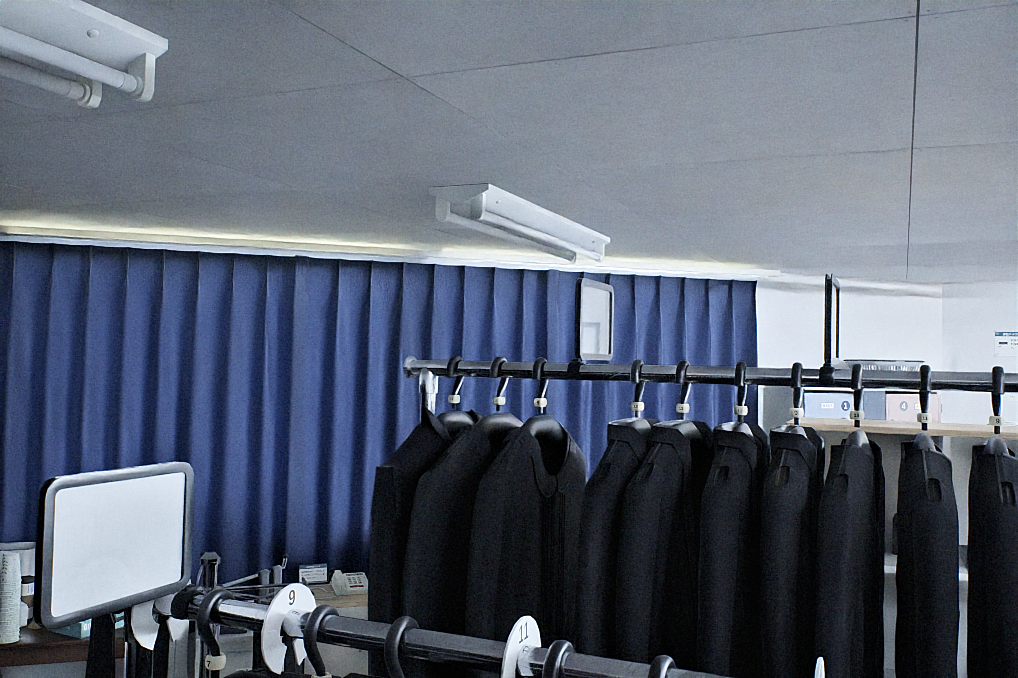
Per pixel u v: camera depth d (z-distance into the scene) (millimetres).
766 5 1427
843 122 2097
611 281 5101
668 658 716
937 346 5832
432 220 3703
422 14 1495
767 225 3648
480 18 1507
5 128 2321
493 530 1196
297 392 4506
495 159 2558
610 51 1653
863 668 1089
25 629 3643
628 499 1120
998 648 937
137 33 1567
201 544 4410
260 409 4467
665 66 1729
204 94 1980
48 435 4175
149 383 4350
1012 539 955
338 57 1717
